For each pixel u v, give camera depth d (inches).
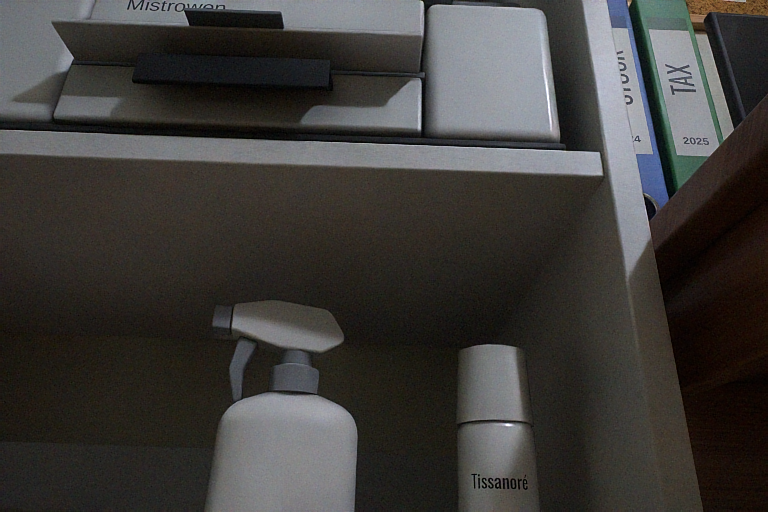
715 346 12.84
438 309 22.73
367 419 26.85
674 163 19.43
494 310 22.65
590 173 13.71
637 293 12.22
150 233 17.20
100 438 26.21
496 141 14.36
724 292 12.57
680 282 14.46
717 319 12.80
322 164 13.65
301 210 15.62
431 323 24.40
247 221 16.30
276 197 15.01
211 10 13.48
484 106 14.82
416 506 24.49
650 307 12.09
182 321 25.17
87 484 24.57
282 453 13.24
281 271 19.61
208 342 28.27
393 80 14.92
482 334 25.64
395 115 14.43
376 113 14.44
